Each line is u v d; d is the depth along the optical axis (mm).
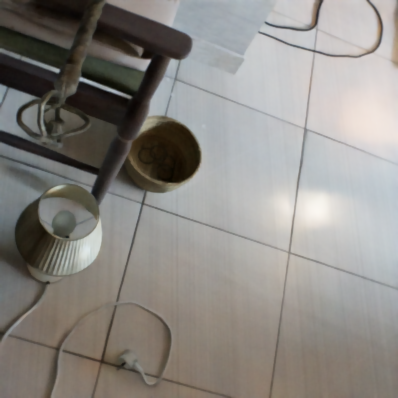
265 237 1725
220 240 1675
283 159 1855
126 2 1108
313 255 1752
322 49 2098
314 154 1901
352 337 1687
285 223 1765
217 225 1691
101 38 1137
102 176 1424
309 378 1597
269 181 1806
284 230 1755
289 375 1583
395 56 2207
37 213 1234
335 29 2161
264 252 1704
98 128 1692
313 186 1850
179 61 1879
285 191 1810
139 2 1119
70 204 1577
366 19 2237
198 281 1606
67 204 1574
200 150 1662
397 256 1848
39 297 1457
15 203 1530
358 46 2165
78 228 1558
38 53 1168
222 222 1700
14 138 1397
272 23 2071
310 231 1782
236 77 1924
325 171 1888
